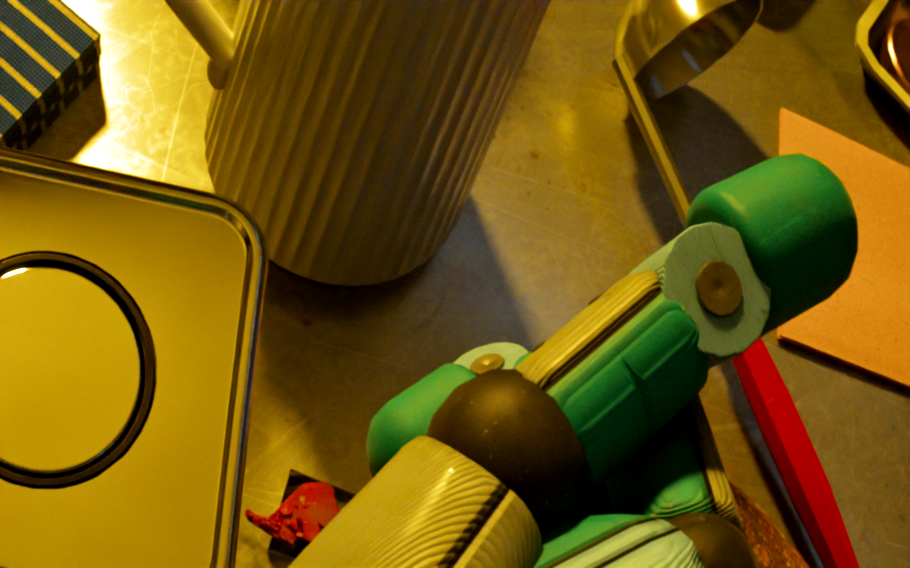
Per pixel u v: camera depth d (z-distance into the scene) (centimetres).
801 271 15.9
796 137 59.9
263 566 42.3
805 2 65.6
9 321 27.7
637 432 15.1
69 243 29.1
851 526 50.9
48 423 26.9
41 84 45.4
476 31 36.2
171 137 48.8
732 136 58.8
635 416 15.0
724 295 15.5
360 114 38.9
